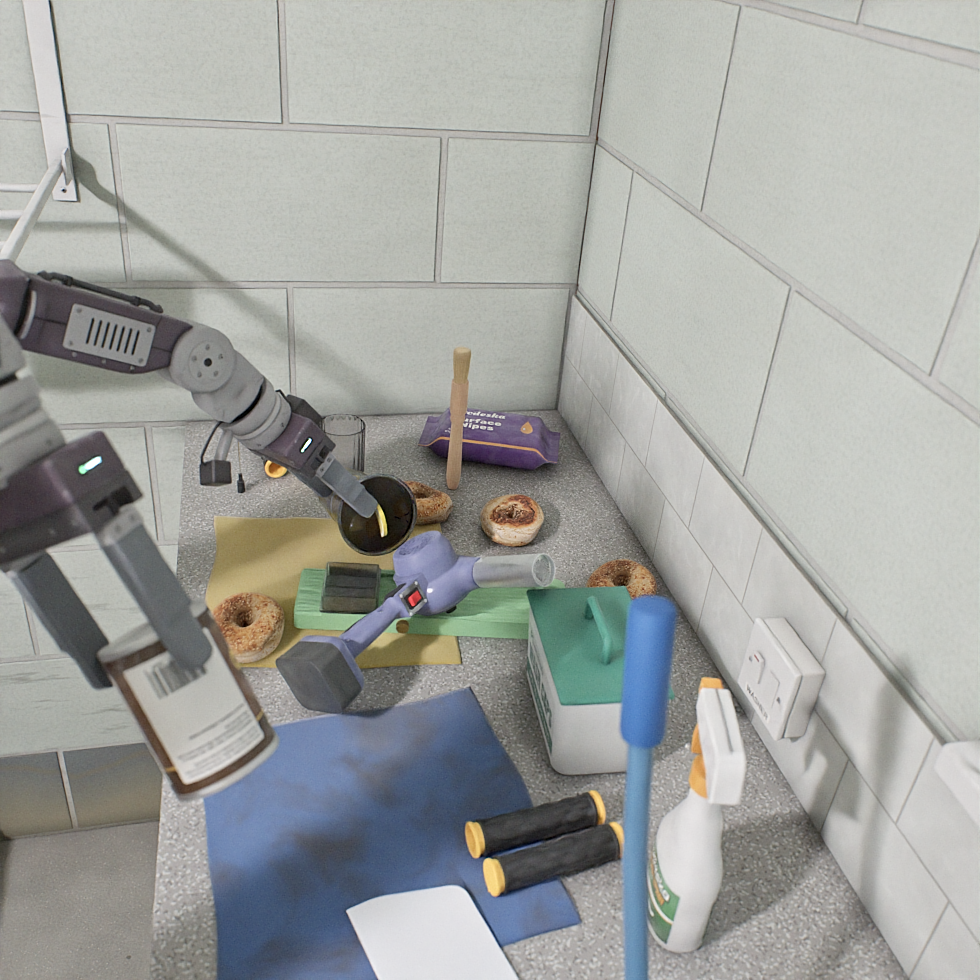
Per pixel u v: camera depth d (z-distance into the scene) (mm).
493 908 837
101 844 1912
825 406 903
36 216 1088
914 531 790
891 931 836
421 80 1339
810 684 913
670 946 812
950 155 728
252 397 963
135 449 1527
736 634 1081
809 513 939
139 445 1525
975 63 701
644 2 1248
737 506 1063
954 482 742
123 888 1834
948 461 747
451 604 1092
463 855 881
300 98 1314
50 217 1318
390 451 1497
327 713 1016
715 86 1076
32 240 1328
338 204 1401
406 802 926
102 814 1922
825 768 922
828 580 918
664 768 993
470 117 1381
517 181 1446
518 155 1426
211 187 1347
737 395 1065
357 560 1247
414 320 1525
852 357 858
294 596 1174
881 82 801
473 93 1365
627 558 1308
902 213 784
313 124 1338
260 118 1315
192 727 612
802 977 809
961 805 742
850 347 861
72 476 548
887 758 828
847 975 815
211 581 1183
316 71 1301
